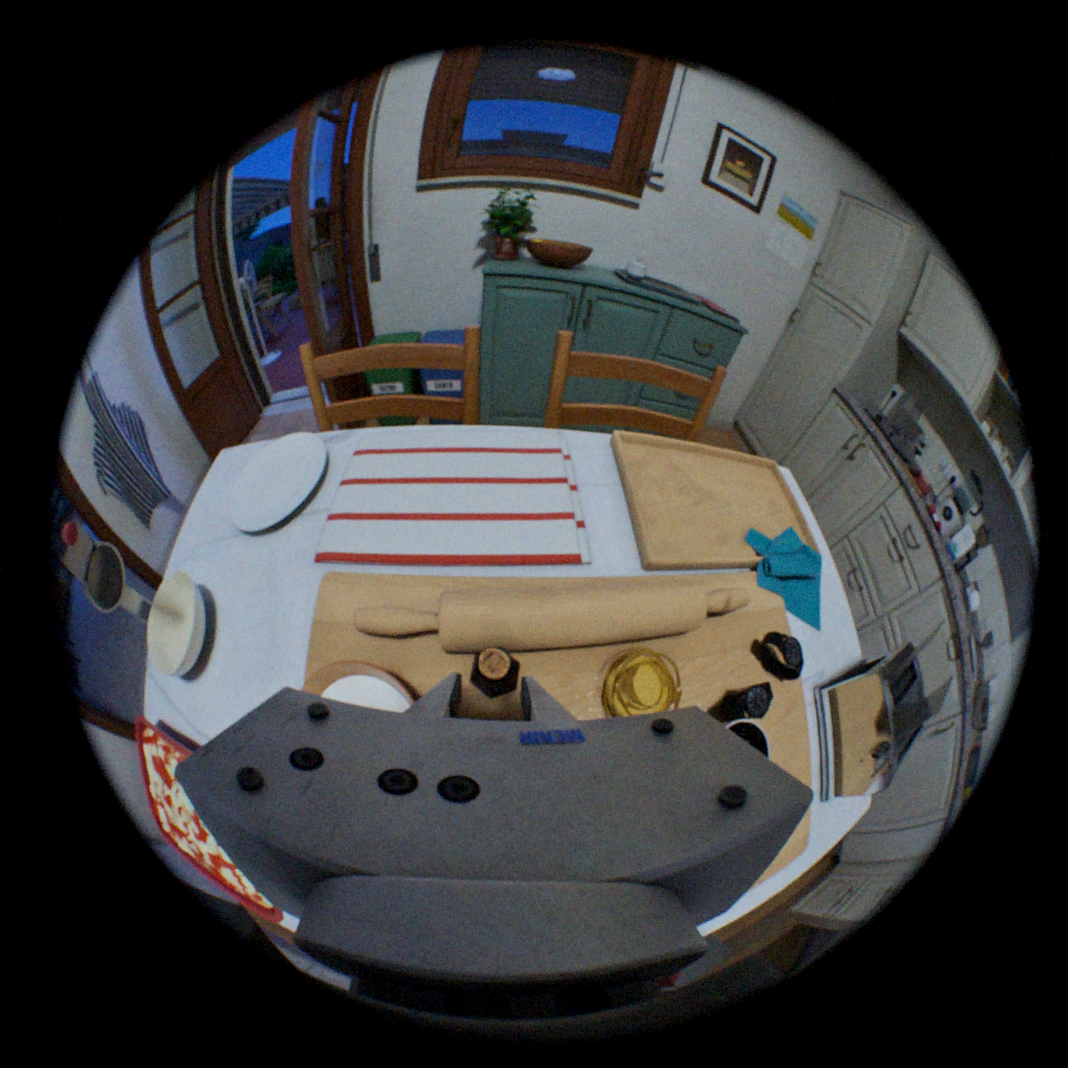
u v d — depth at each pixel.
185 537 0.286
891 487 0.743
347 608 0.286
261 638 0.258
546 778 0.052
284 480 0.368
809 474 1.276
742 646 0.324
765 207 0.587
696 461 0.506
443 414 0.576
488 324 1.026
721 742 0.060
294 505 0.337
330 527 0.343
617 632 0.273
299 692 0.064
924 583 0.552
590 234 0.939
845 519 1.048
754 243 0.810
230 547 0.303
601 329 1.070
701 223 0.800
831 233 0.501
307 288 0.623
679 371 0.535
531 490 0.415
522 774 0.052
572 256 0.840
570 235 0.947
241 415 1.284
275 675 0.243
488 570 0.354
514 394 1.337
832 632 0.370
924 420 0.647
